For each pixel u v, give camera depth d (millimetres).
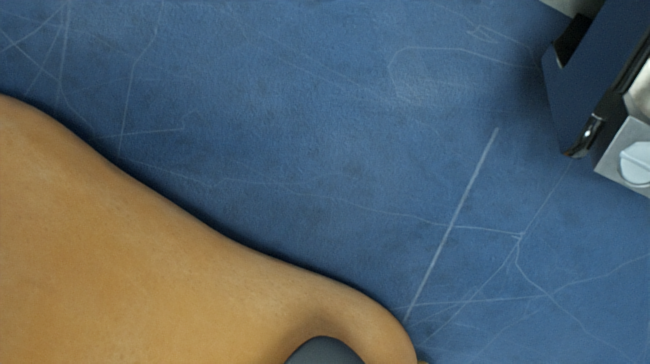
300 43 187
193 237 181
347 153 197
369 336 191
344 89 190
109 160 203
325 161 198
